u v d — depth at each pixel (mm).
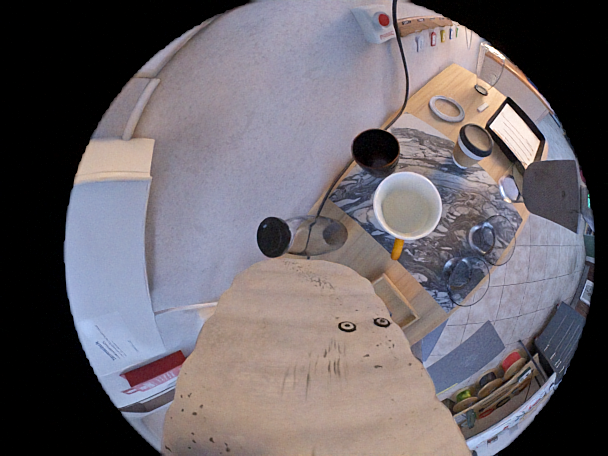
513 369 542
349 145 309
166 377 255
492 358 817
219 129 115
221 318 60
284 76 105
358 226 348
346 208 352
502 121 147
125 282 51
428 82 214
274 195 276
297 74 111
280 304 77
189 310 289
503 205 210
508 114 123
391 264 330
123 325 52
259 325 62
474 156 168
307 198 365
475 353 912
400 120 274
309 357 52
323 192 396
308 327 66
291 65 94
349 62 120
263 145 177
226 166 161
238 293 79
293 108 156
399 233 251
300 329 64
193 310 304
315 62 103
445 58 129
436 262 292
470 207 249
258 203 260
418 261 306
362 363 51
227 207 212
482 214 238
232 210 224
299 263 125
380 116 281
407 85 197
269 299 79
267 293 85
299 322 69
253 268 110
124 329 53
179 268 200
